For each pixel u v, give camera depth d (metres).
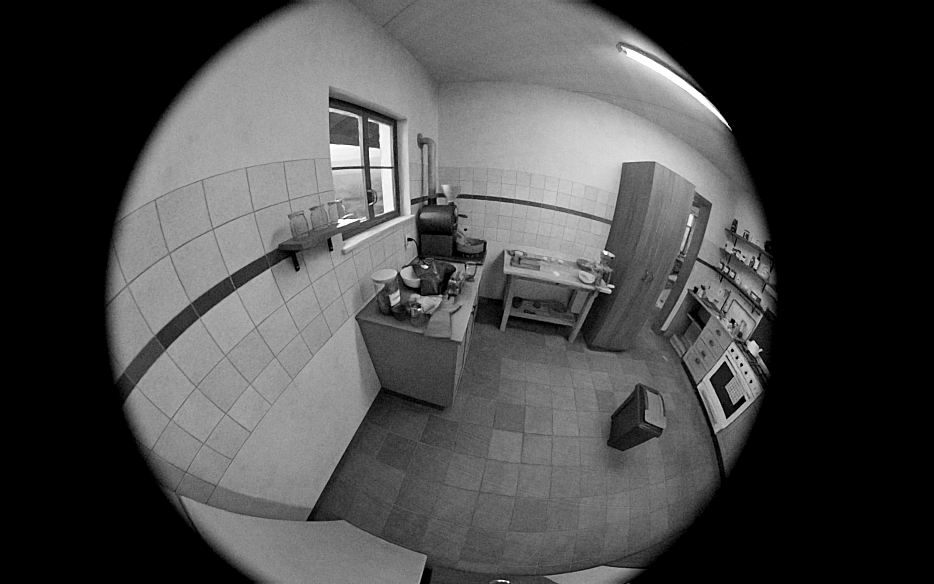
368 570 0.235
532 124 1.320
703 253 1.073
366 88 0.610
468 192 1.934
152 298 0.134
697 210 2.772
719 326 0.783
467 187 1.906
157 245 0.131
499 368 1.782
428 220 1.556
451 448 1.185
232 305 0.398
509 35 0.447
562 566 0.329
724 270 0.809
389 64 0.636
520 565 0.423
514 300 2.269
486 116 1.404
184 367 0.226
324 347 0.854
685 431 0.725
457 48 0.670
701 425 0.642
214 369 0.329
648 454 0.772
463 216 1.620
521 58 0.683
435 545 0.604
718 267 0.924
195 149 0.140
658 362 1.539
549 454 1.064
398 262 1.480
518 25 0.332
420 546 0.595
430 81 1.133
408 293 1.262
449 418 1.388
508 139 1.490
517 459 1.075
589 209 1.599
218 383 0.336
